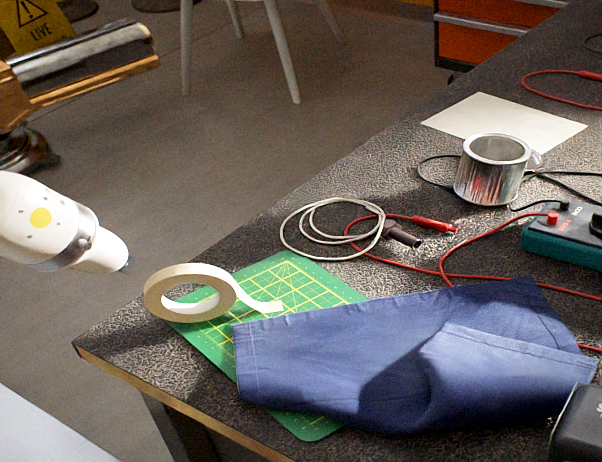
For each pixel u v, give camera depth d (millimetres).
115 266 775
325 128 2840
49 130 2998
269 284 995
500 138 1066
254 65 3255
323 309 949
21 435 967
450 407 784
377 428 807
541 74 1338
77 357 2089
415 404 827
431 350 857
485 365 837
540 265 983
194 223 2484
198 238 2425
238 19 3339
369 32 3394
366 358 879
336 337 910
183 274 894
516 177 1040
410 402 829
